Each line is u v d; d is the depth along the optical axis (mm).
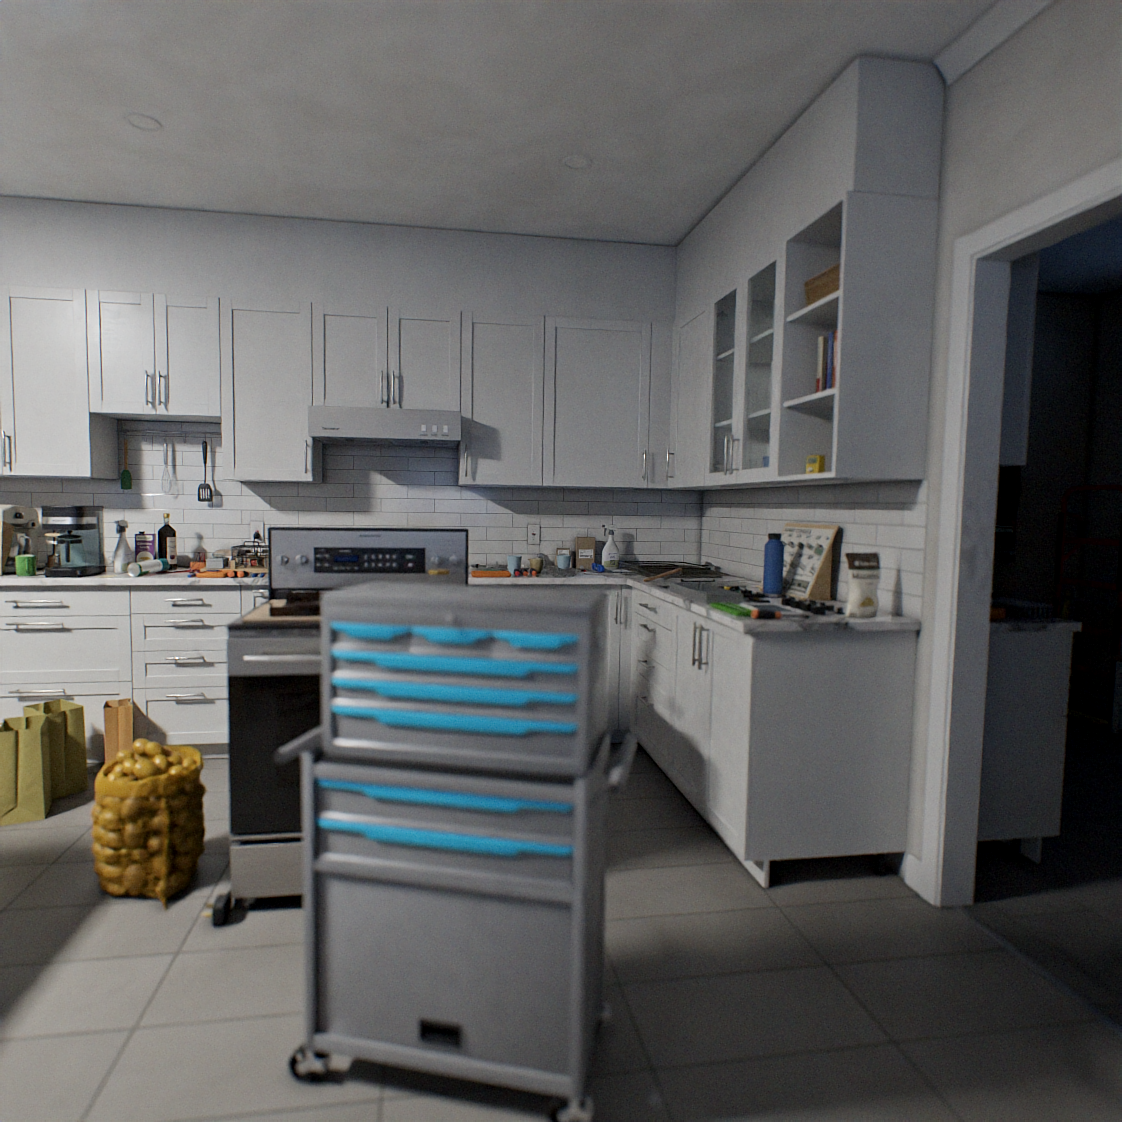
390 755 1604
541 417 4004
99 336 3626
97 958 2061
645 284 4063
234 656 2222
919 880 2480
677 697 3181
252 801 2263
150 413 3689
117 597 3476
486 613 1537
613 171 3171
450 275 3893
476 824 1517
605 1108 1575
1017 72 2092
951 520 2332
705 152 2989
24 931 2184
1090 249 4015
